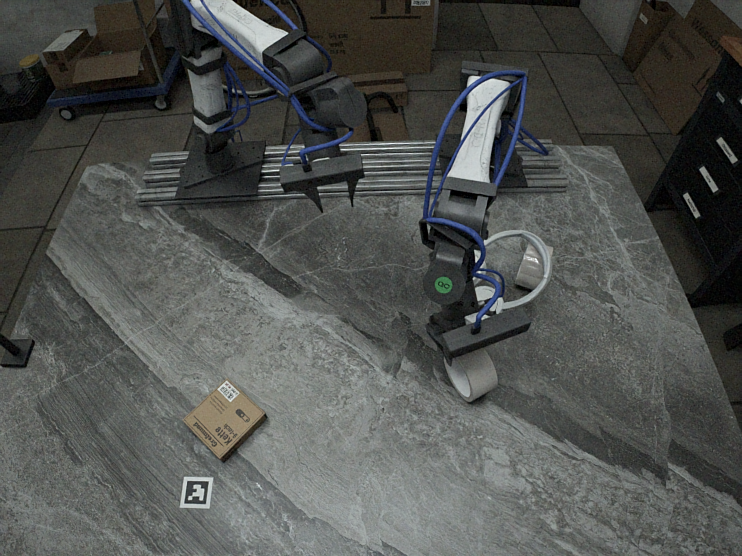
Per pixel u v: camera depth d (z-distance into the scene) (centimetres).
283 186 69.5
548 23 314.5
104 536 68.0
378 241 103.1
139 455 76.0
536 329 90.0
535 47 292.8
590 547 67.2
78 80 222.7
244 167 111.5
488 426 79.2
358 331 90.2
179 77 275.6
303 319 91.8
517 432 78.4
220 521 70.2
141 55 228.0
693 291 180.4
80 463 74.8
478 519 70.4
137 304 94.0
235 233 104.9
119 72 223.3
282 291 95.7
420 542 68.6
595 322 90.8
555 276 97.3
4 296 181.4
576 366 85.3
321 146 66.2
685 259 190.0
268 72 65.3
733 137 145.9
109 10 237.4
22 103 250.6
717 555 64.8
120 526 69.1
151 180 112.5
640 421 78.8
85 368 85.5
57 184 221.4
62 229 106.7
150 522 69.7
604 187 113.1
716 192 153.2
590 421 79.1
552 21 316.7
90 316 92.3
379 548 68.1
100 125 249.4
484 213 66.0
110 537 68.0
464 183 66.6
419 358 86.8
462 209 66.5
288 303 94.0
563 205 109.3
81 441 77.1
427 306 93.3
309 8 237.6
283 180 68.9
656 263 99.2
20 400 81.2
